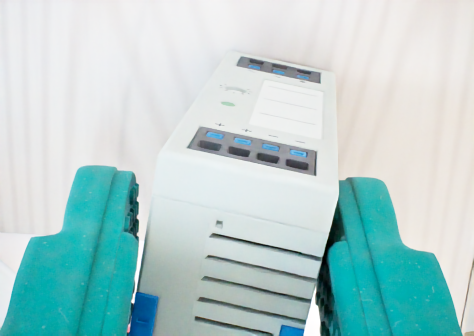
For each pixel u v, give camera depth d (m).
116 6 0.208
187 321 0.133
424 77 0.205
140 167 0.226
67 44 0.214
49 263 0.114
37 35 0.214
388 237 0.126
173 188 0.125
